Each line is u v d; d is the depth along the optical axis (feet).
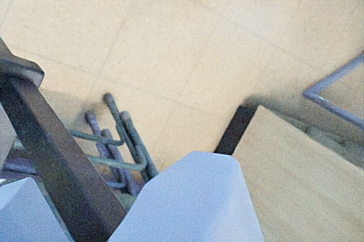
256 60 5.052
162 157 4.903
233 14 4.611
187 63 4.557
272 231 4.365
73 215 0.790
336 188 3.993
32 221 0.532
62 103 4.006
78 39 3.839
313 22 5.298
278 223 4.340
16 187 0.537
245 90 5.155
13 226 0.490
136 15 4.035
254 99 5.296
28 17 3.541
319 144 4.245
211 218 0.352
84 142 4.296
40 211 0.562
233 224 0.383
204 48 4.593
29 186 0.557
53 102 3.956
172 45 4.372
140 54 4.224
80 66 3.952
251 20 4.772
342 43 5.754
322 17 5.347
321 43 5.530
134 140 3.651
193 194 0.392
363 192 3.796
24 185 0.544
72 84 3.982
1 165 1.308
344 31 5.677
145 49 4.230
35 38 3.640
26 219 0.519
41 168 0.928
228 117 5.189
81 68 3.965
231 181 0.416
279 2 4.879
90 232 0.738
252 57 5.000
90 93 4.114
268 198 4.507
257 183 4.659
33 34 3.618
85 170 0.876
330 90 6.026
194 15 4.363
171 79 4.533
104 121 4.318
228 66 4.866
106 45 4.001
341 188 3.957
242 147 4.940
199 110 4.906
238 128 5.099
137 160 3.557
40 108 1.087
